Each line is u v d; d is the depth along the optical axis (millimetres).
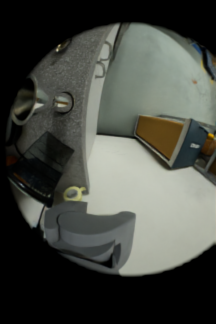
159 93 971
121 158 551
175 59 708
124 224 57
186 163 539
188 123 374
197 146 492
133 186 342
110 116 937
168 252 94
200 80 1005
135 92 881
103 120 932
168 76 861
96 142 711
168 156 541
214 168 463
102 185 307
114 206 234
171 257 75
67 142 135
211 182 447
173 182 412
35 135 97
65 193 159
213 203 251
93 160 451
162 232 162
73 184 187
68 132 128
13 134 52
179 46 538
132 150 723
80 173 179
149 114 1088
